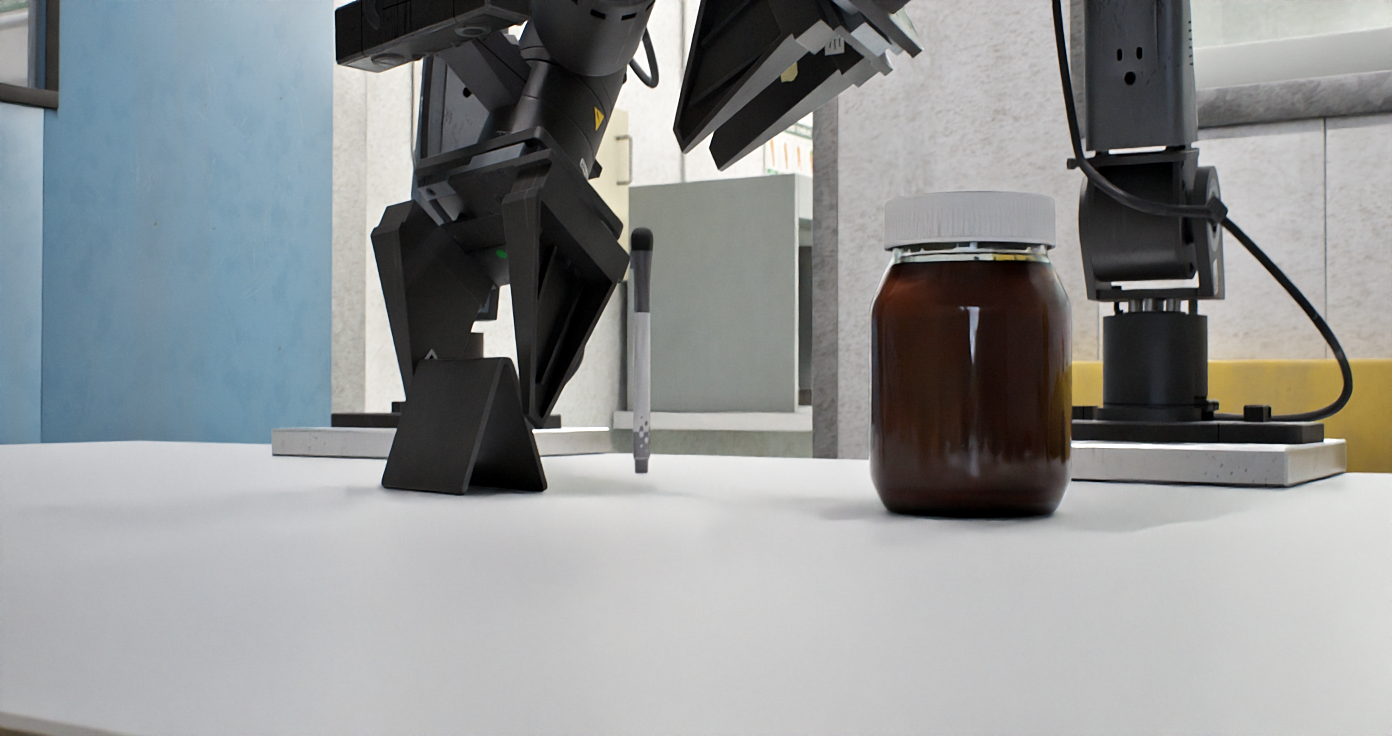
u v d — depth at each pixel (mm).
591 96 863
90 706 251
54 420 2236
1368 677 281
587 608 368
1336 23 6072
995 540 544
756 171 4486
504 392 802
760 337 3668
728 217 3719
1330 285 1832
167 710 248
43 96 2223
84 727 236
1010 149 2042
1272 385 1826
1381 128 1806
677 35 4133
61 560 470
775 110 776
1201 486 872
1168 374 959
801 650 308
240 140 2496
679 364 3785
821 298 2179
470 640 320
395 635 326
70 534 557
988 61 2060
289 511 669
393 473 828
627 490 822
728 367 3712
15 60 3148
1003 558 484
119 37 2325
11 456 1239
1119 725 239
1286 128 1861
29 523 604
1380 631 336
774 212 3654
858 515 655
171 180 2394
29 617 351
